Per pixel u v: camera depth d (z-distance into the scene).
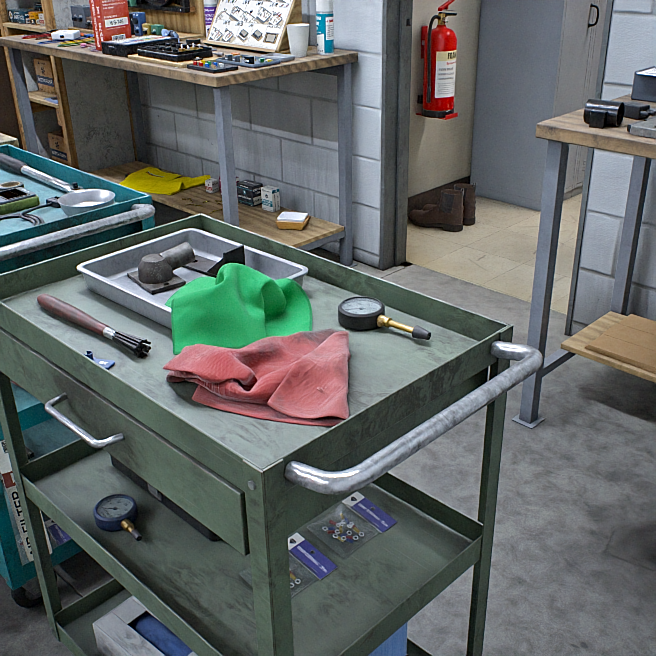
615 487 2.124
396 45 3.066
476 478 2.168
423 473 2.192
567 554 1.906
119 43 3.092
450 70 3.658
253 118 3.708
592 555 1.902
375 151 3.243
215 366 0.980
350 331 1.153
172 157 4.281
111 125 4.290
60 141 4.478
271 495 0.819
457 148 4.171
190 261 1.326
